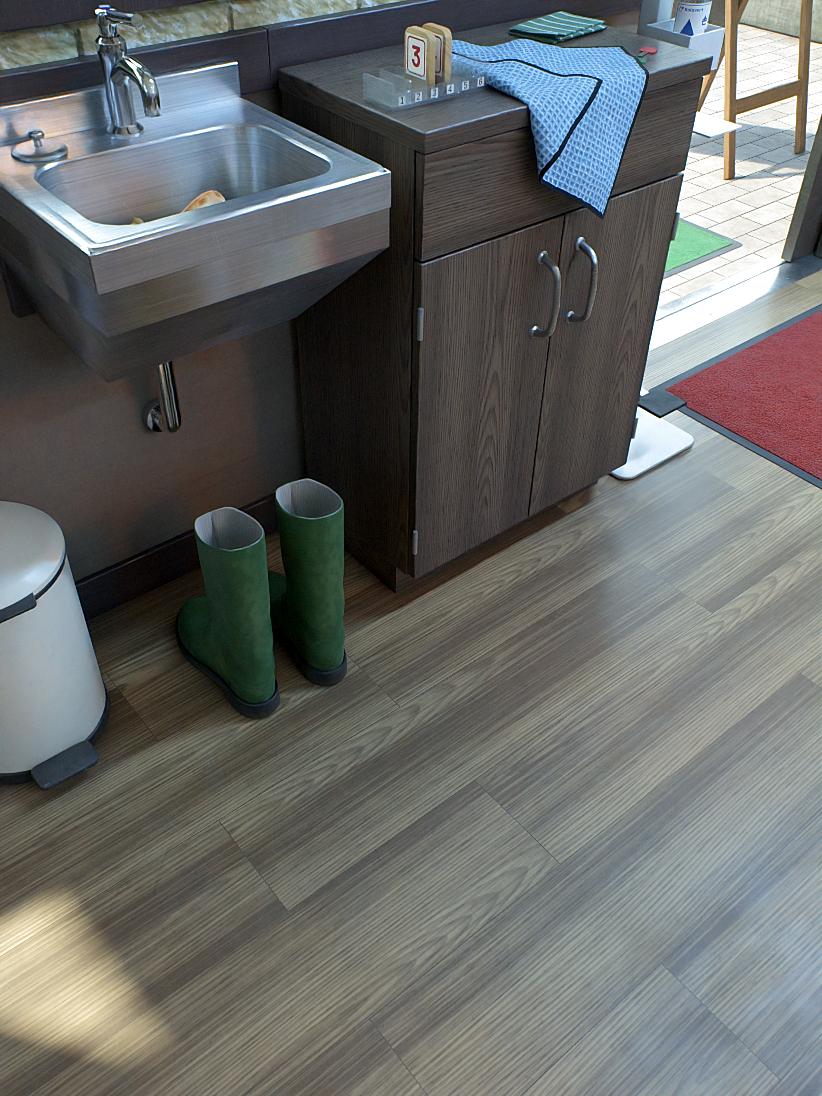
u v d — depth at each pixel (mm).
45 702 1439
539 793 1515
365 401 1628
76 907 1363
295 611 1603
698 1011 1270
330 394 1711
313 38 1455
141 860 1418
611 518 2025
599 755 1572
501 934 1343
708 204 3285
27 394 1481
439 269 1389
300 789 1513
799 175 3494
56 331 1371
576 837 1459
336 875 1405
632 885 1402
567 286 1595
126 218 1297
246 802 1494
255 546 1382
